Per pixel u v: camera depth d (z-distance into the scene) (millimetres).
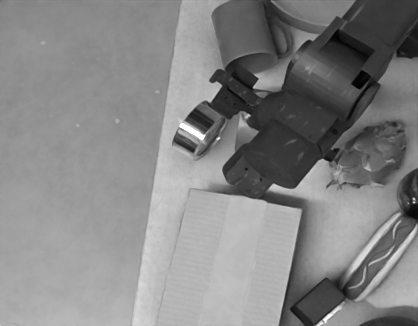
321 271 944
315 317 822
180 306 853
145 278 955
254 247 869
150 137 1865
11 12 2008
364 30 575
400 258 944
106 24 1979
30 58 1959
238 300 850
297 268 947
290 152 612
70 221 1806
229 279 859
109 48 1955
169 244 967
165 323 848
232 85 725
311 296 830
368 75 612
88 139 1874
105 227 1796
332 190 978
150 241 970
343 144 998
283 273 858
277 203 977
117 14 1987
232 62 1035
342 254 950
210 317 846
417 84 1020
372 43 567
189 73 1046
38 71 1945
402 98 1015
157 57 1938
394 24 574
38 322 1731
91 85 1923
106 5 1998
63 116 1899
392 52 563
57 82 1931
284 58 1045
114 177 1836
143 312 941
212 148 1007
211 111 938
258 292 853
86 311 1732
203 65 1049
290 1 1055
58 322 1728
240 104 735
